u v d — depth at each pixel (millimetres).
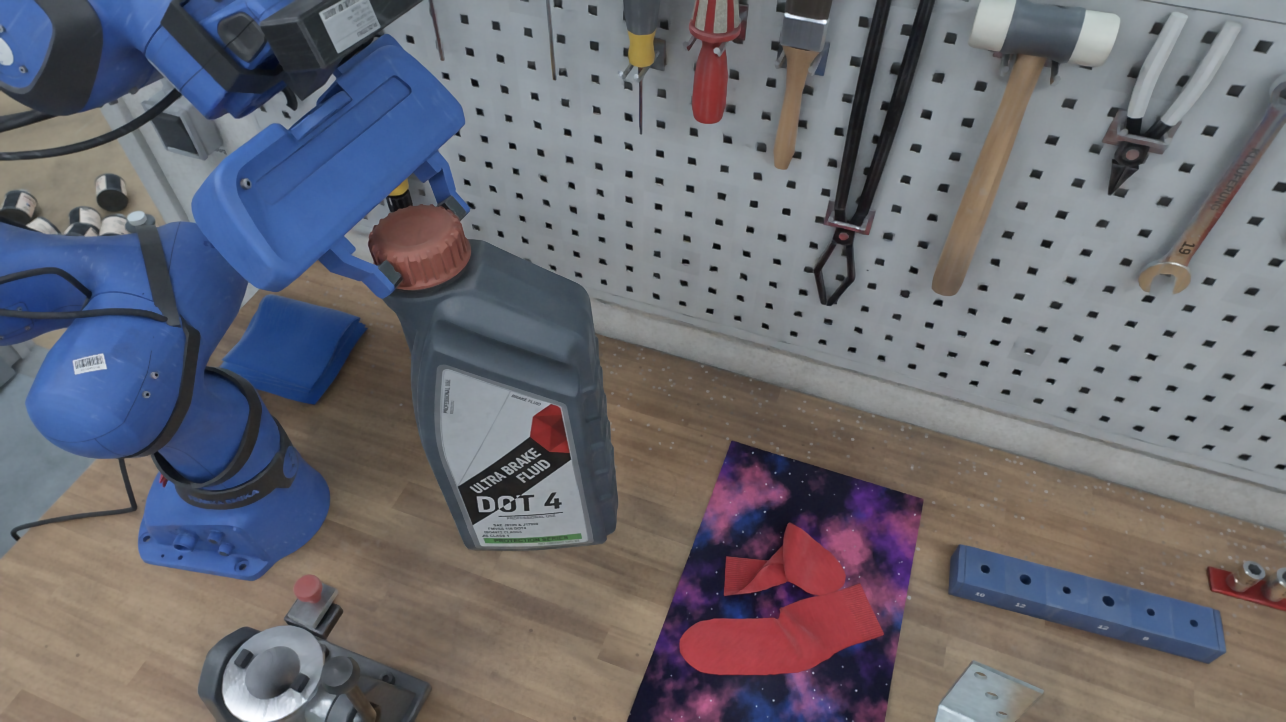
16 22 459
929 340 976
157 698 877
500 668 900
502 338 571
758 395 1147
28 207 2682
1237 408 889
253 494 898
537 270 611
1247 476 954
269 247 469
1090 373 926
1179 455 968
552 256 1108
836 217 881
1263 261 758
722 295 1046
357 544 995
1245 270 770
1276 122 653
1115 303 847
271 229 475
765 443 1095
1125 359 894
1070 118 725
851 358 1046
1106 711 877
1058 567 983
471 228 1125
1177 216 756
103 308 701
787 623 901
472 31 885
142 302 722
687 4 775
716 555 986
